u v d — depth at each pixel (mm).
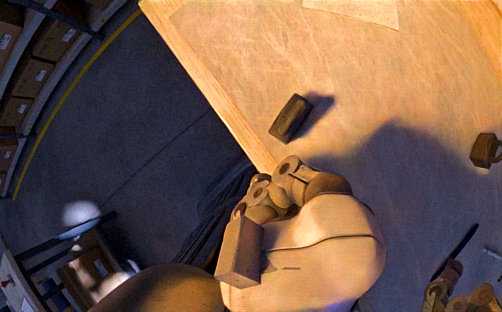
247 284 89
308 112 236
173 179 1283
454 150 241
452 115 236
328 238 85
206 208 1011
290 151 282
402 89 248
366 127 263
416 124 250
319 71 265
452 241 251
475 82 218
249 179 802
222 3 274
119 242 1407
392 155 260
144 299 148
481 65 210
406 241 266
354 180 272
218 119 1208
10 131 1292
